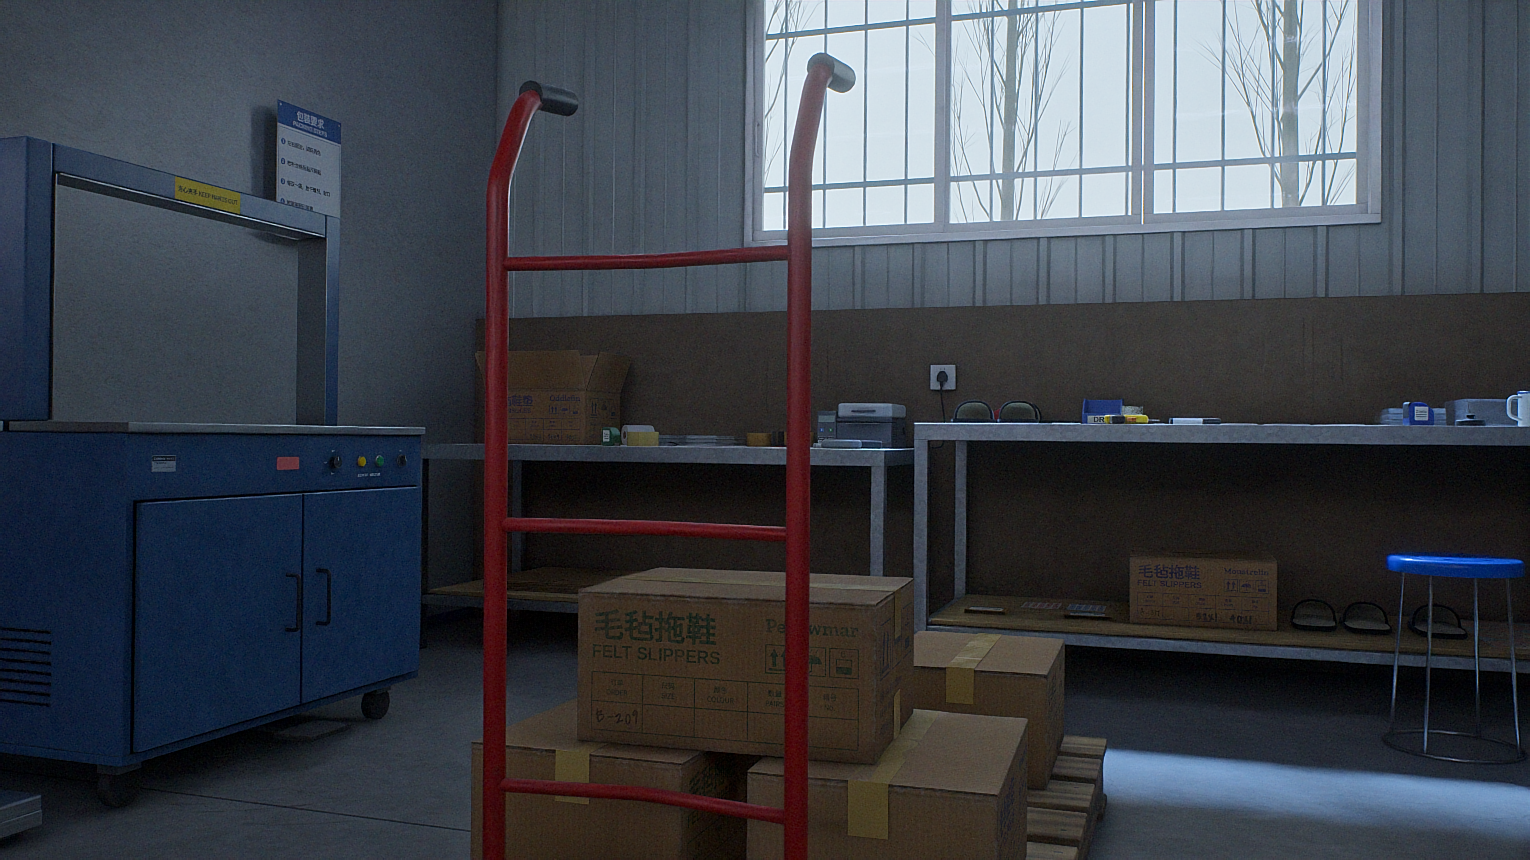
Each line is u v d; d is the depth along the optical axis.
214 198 2.856
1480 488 3.771
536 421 4.351
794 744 1.230
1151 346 4.088
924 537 3.592
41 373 2.428
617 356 4.435
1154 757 2.839
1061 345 4.184
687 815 1.532
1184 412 4.053
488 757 1.344
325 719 3.136
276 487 2.688
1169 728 3.128
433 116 4.644
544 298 4.989
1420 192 3.958
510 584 4.199
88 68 3.186
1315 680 3.780
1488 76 3.898
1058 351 4.187
